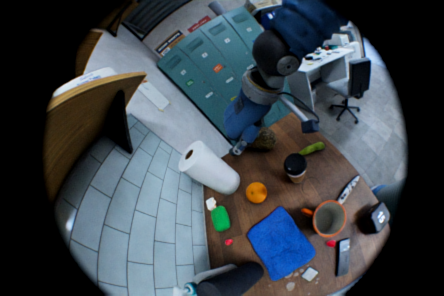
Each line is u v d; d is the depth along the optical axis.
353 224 0.115
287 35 0.064
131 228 0.179
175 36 0.703
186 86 1.082
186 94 1.245
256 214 0.326
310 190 0.260
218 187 0.386
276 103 1.395
